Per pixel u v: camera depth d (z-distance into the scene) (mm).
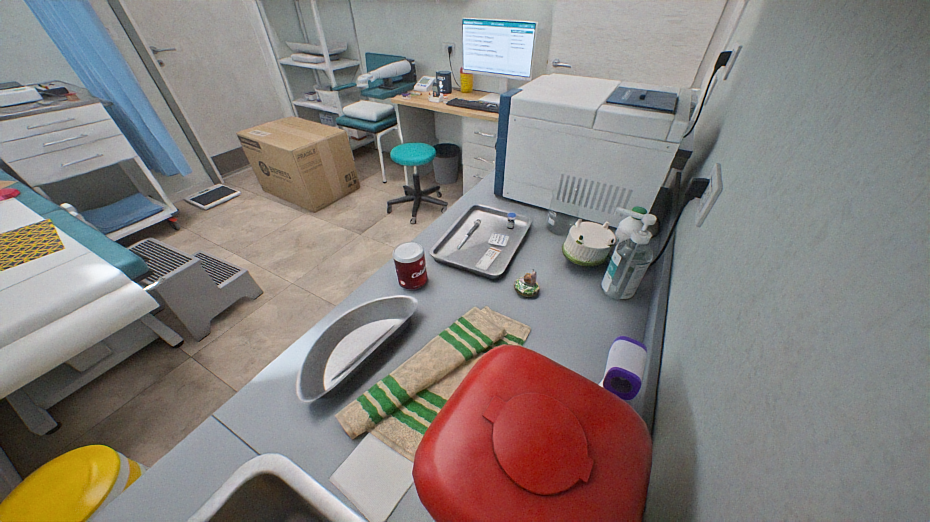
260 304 1850
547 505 248
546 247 827
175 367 1543
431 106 2295
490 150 2305
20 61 1838
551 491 251
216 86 2775
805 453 184
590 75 2087
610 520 241
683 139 1062
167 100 2432
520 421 291
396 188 2914
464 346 571
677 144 694
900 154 196
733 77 792
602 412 303
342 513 407
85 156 1854
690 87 1925
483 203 989
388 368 562
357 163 3308
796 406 204
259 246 2255
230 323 1745
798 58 417
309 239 2322
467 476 262
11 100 1683
